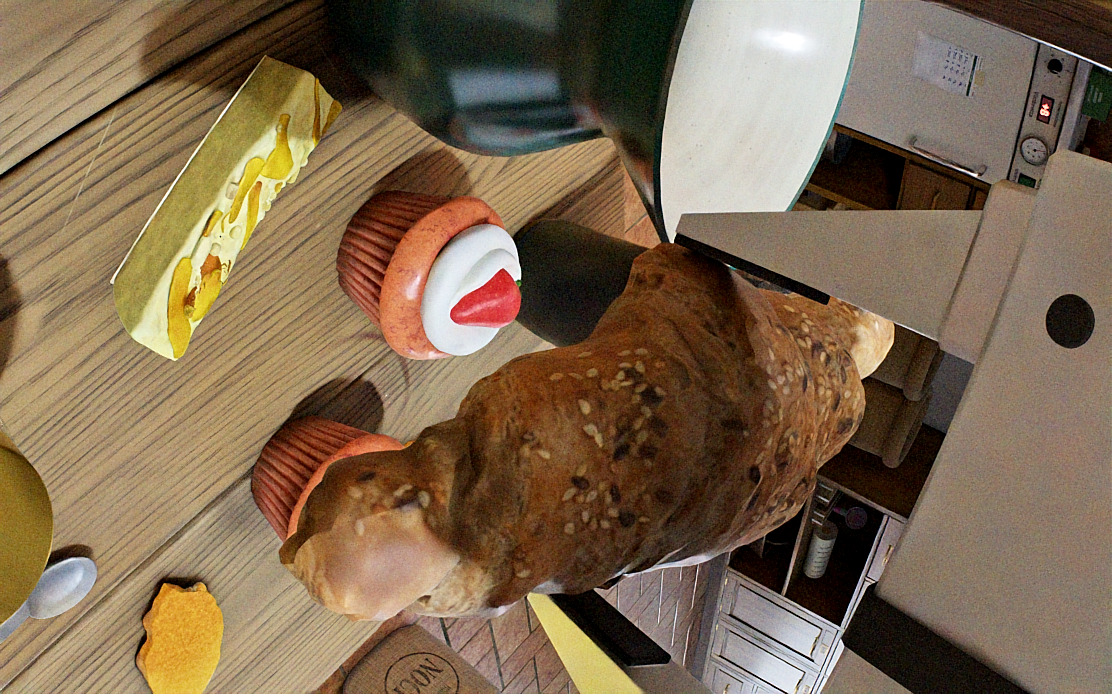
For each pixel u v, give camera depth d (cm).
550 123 33.3
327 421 44.1
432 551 15.5
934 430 353.9
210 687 46.1
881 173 261.8
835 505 379.5
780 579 411.0
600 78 29.7
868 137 237.2
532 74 31.3
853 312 22.6
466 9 30.2
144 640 40.6
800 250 15.8
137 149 30.8
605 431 16.4
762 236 16.6
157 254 31.7
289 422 43.7
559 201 54.9
